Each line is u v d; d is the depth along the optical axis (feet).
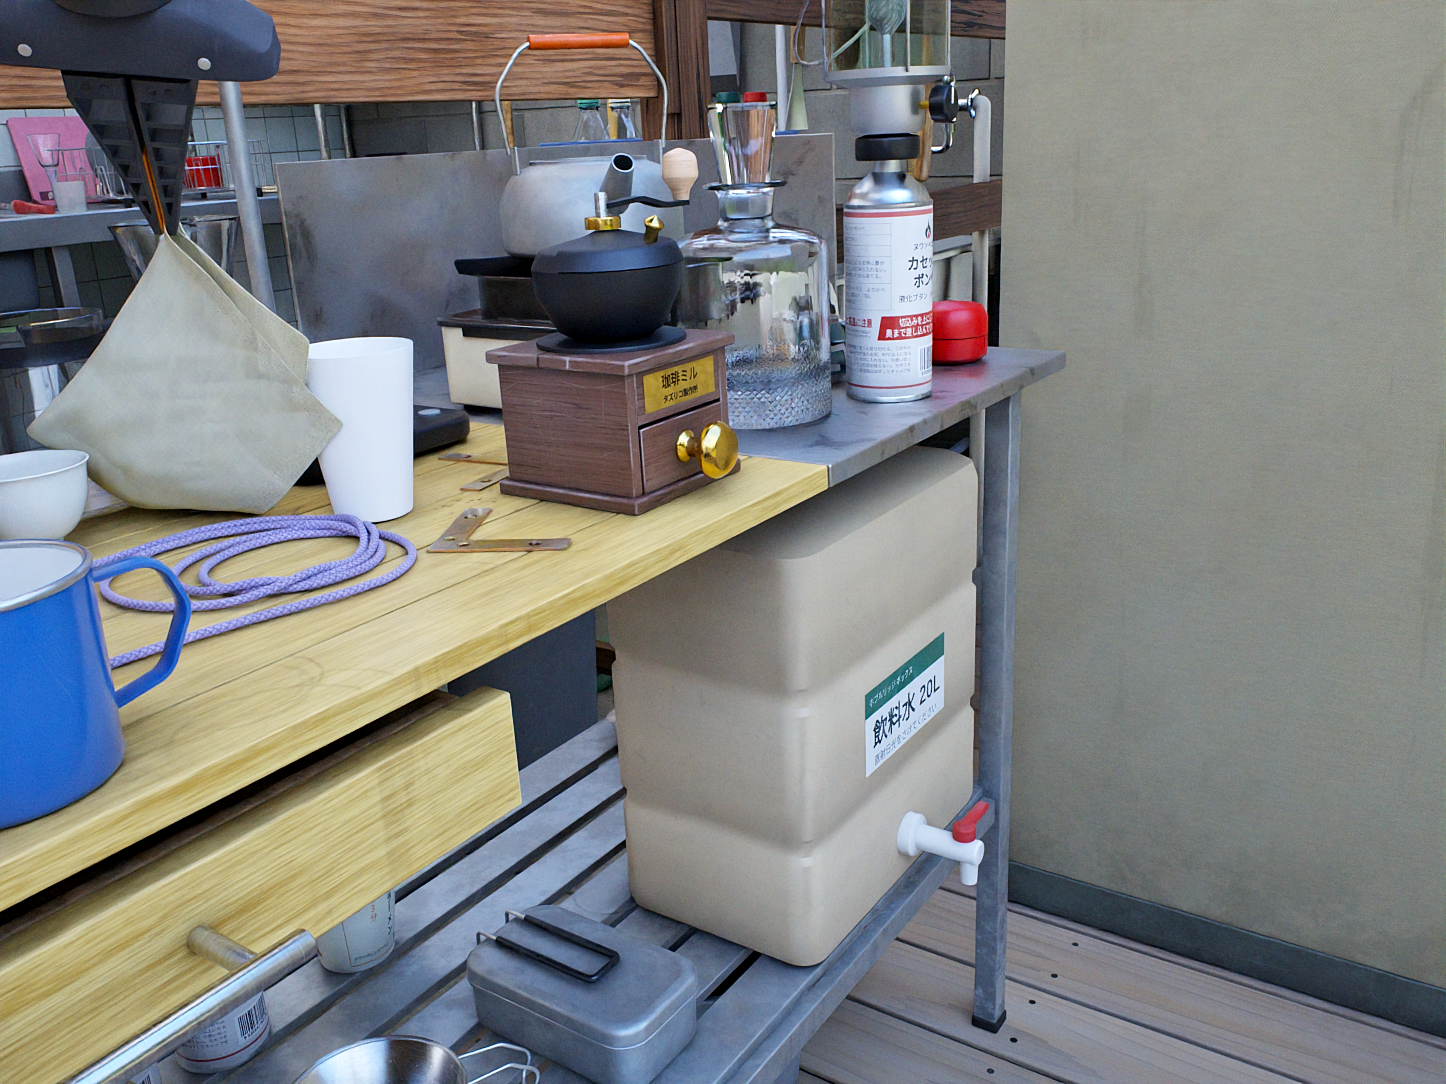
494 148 11.786
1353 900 4.358
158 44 1.880
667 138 5.341
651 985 2.987
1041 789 4.939
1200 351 4.121
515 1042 3.086
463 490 2.589
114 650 1.840
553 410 2.416
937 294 8.356
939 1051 4.369
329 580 2.054
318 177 3.533
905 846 3.577
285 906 1.622
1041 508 4.593
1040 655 4.773
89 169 10.557
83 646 1.397
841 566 3.064
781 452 2.760
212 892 1.526
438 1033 3.144
